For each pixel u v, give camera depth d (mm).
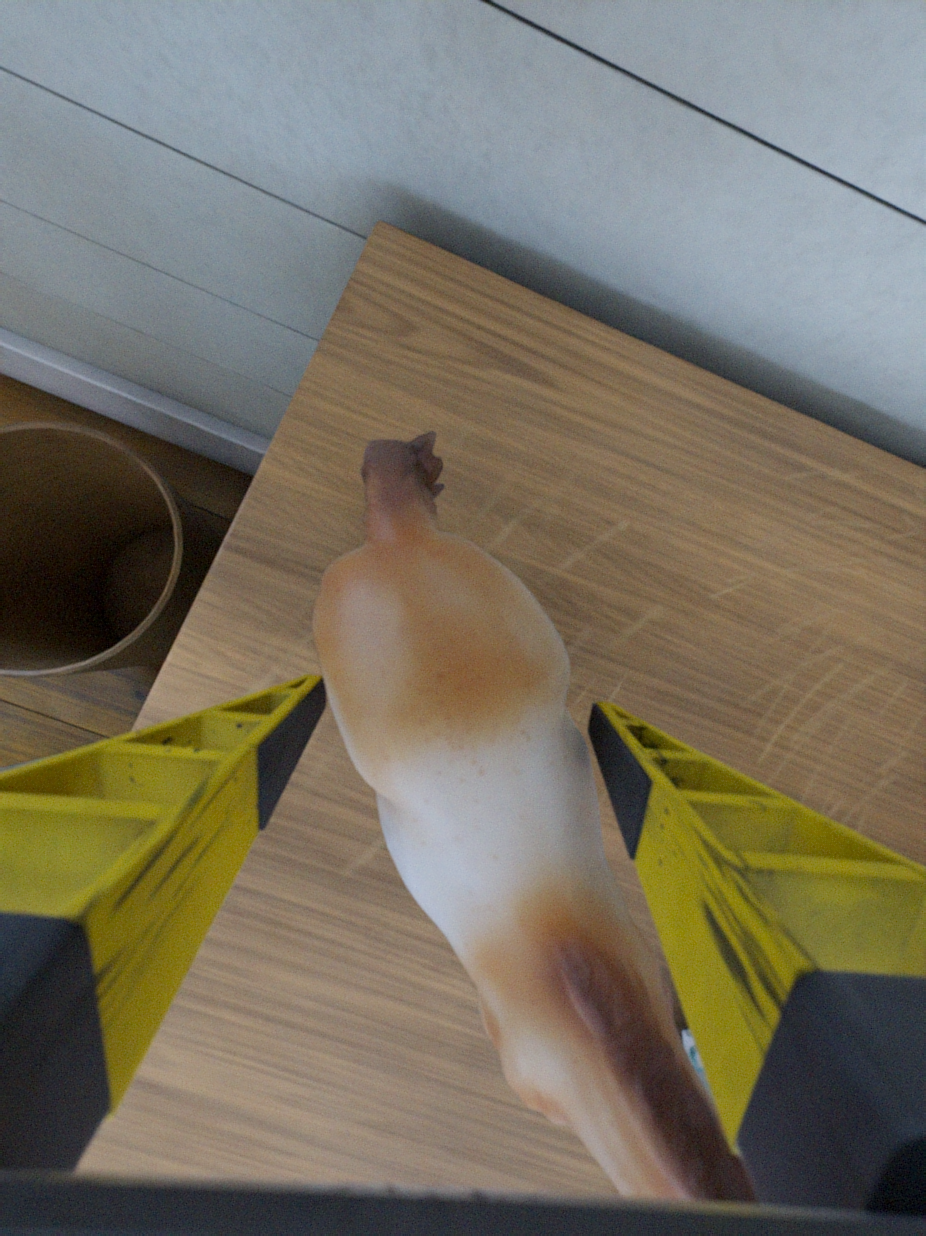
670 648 235
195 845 64
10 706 711
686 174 198
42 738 712
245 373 505
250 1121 191
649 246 231
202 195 301
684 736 231
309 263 322
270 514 218
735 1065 56
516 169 220
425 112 212
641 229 225
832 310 228
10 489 548
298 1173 191
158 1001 59
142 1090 188
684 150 191
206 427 654
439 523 227
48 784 69
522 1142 203
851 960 68
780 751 236
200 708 205
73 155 310
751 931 55
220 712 91
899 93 157
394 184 248
